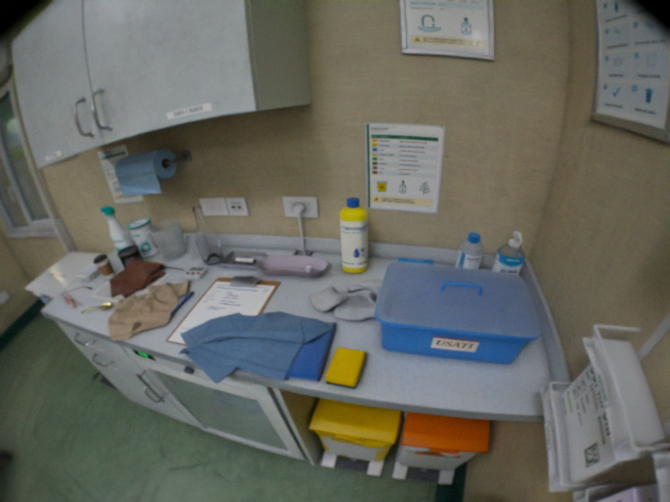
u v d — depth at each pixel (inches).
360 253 36.85
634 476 9.48
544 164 27.70
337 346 29.12
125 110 21.58
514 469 26.08
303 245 43.12
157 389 42.13
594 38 12.44
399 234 39.48
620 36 9.05
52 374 65.13
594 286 19.82
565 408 16.97
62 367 67.67
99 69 18.18
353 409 41.27
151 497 41.61
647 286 13.06
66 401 58.13
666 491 5.26
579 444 13.69
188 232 47.84
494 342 23.88
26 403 55.30
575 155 22.29
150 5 13.30
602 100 15.08
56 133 24.35
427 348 26.53
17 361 67.99
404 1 18.67
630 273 15.01
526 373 24.61
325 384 25.55
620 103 12.86
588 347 14.32
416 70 24.62
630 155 13.71
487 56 21.07
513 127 26.07
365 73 26.10
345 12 21.05
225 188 40.55
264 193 39.85
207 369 26.83
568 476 13.29
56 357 70.79
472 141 28.66
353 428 38.89
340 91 28.18
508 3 15.85
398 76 25.58
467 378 24.98
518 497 22.33
